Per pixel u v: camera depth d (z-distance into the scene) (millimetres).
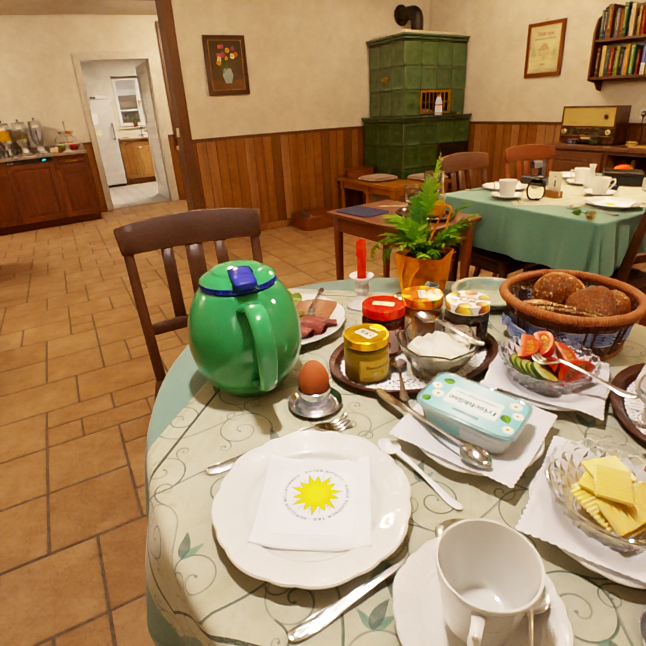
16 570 1228
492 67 4384
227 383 628
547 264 1713
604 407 567
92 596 1153
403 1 4645
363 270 916
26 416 1915
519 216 1768
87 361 2344
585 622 349
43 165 5342
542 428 535
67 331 2705
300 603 381
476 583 373
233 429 605
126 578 1200
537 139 4180
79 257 4244
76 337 2620
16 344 2577
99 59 5728
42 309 3062
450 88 4640
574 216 1609
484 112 4619
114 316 2877
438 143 4686
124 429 1804
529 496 451
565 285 789
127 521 1381
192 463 548
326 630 359
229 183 4417
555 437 519
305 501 475
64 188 5547
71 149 5727
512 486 458
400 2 4633
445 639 340
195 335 615
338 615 367
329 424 599
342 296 1014
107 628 1074
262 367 551
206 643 385
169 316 2828
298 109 4505
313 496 481
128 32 5793
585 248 1557
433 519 454
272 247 4153
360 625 361
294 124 4541
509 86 4283
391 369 713
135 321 2786
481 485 491
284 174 4677
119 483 1530
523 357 647
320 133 4717
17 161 5188
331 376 713
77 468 1606
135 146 8933
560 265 1646
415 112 4522
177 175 6785
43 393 2079
